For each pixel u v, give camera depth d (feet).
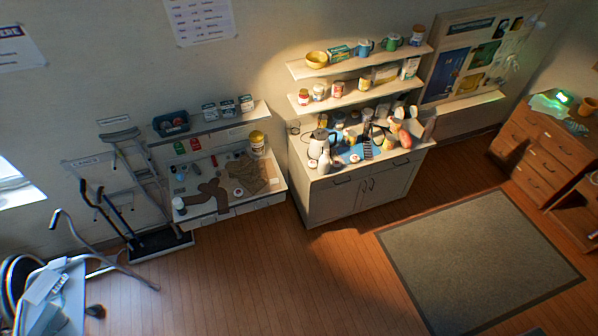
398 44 7.149
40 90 5.332
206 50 5.873
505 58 8.621
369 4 6.388
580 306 8.192
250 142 7.496
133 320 7.875
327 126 8.216
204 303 8.156
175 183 7.318
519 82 10.586
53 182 6.805
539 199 9.859
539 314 8.060
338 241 9.308
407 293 8.369
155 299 8.204
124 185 7.612
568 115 8.991
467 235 9.459
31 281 5.756
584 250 9.093
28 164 6.271
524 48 9.307
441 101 9.027
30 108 5.490
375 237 9.402
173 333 7.700
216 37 5.754
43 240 7.994
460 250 9.150
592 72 8.877
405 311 8.083
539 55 9.848
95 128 6.225
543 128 9.139
